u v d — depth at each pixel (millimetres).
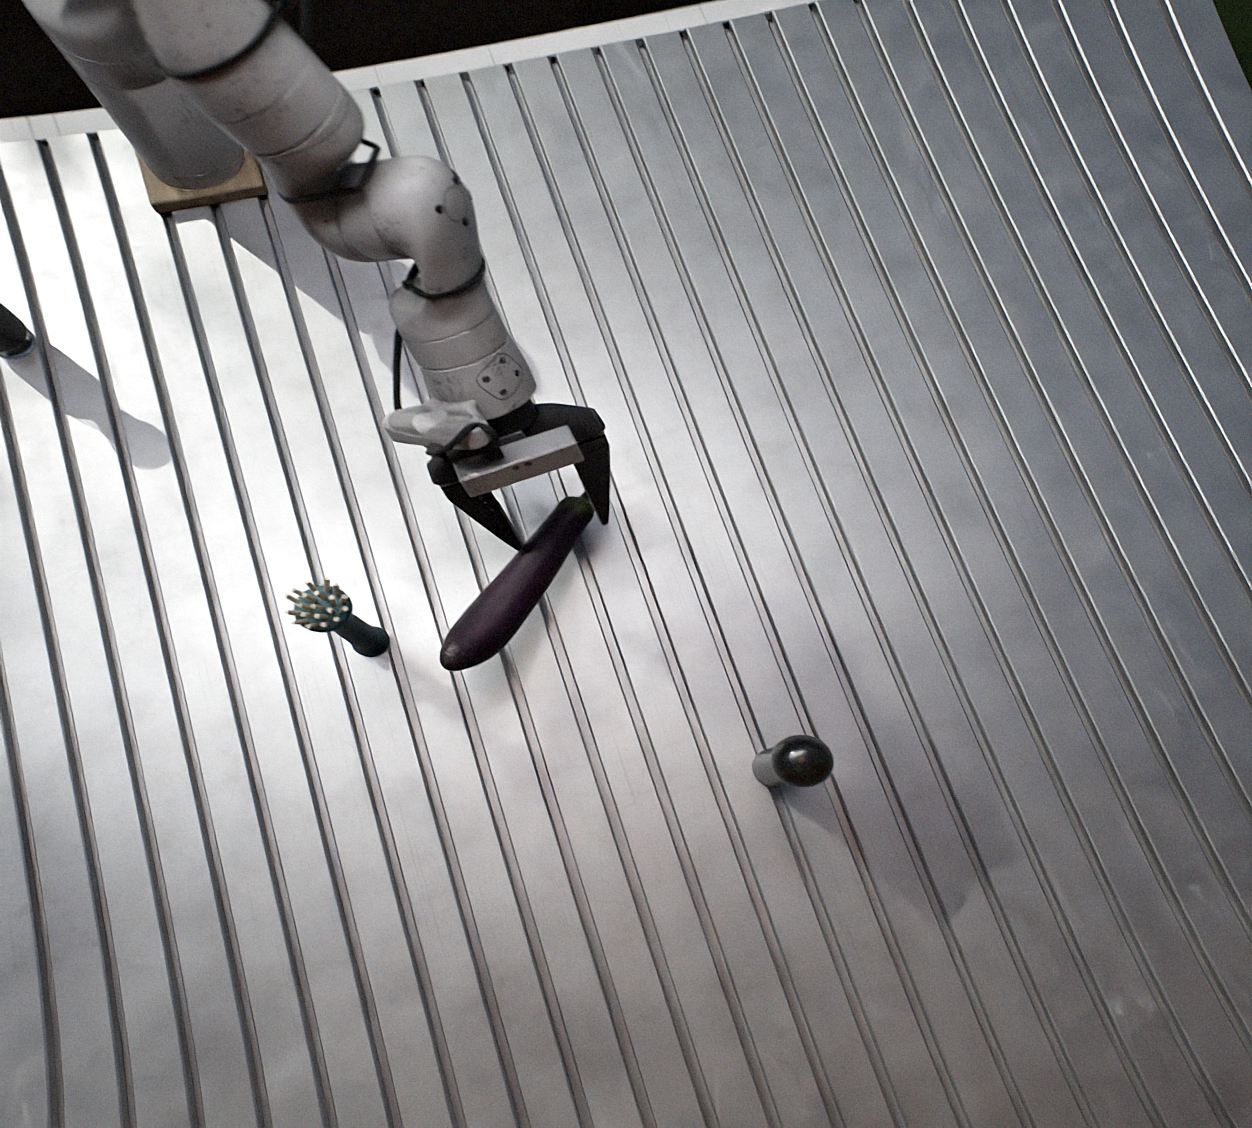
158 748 924
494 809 924
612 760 925
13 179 1079
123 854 899
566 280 1057
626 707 938
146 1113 847
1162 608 970
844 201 1086
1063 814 917
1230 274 1066
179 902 889
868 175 1095
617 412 1018
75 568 968
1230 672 966
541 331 1041
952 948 897
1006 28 1144
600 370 1030
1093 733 947
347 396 1019
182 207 1069
